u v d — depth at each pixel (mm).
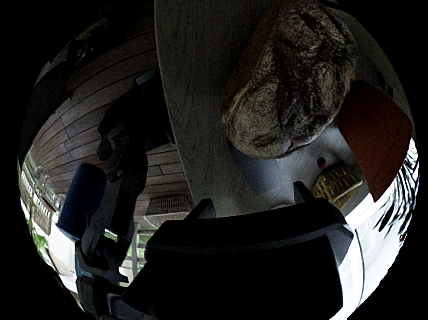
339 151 271
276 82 64
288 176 298
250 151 105
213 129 193
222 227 67
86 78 607
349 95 150
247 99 80
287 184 321
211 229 67
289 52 53
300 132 89
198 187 276
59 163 1036
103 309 94
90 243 267
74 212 754
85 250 246
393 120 60
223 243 55
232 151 193
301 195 92
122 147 527
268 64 61
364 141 133
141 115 833
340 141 246
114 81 738
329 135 229
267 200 358
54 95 365
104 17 209
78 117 804
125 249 400
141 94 734
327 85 55
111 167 461
